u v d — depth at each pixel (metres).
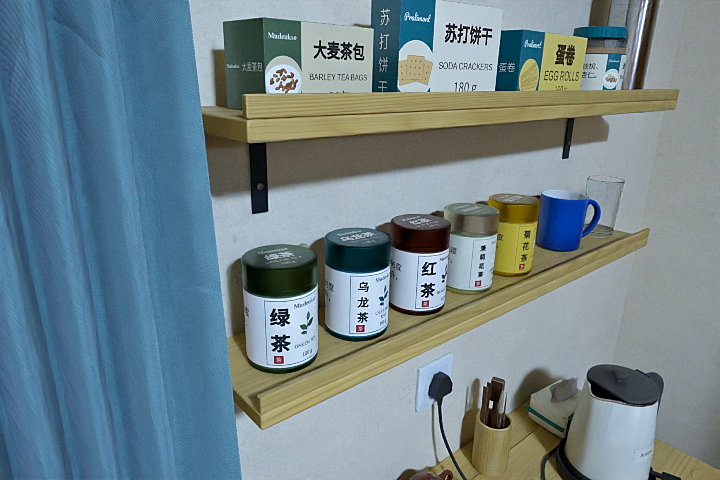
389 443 0.851
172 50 0.377
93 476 0.421
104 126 0.357
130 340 0.411
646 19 0.835
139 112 0.415
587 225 0.925
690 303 1.292
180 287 0.450
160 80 0.394
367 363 0.528
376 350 0.532
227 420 0.465
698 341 1.294
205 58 0.488
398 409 0.843
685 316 1.307
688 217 1.259
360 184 0.660
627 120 1.134
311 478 0.744
